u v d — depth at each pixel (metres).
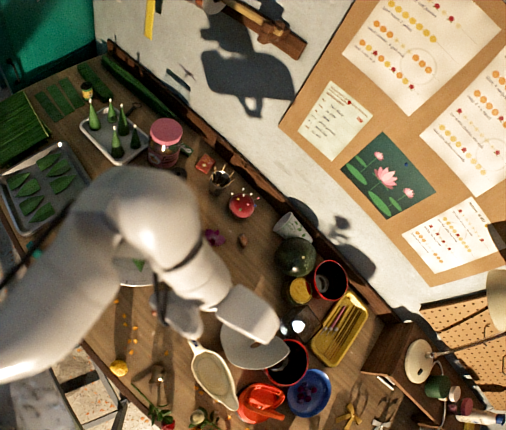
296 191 0.731
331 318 0.684
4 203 0.619
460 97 0.294
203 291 0.295
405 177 0.450
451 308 0.480
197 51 0.676
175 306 0.314
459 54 0.260
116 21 0.848
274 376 0.557
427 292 0.547
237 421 0.511
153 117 0.887
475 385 0.516
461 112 0.304
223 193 0.810
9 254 1.267
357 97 0.439
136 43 0.849
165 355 0.560
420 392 0.499
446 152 0.358
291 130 0.607
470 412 0.414
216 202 0.790
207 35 0.615
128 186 0.199
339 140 0.525
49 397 0.482
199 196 0.786
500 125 0.260
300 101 0.540
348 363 0.638
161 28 0.713
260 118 0.670
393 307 0.675
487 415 0.370
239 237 0.736
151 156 0.735
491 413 0.366
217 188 0.747
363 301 0.746
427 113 0.353
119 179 0.212
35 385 0.485
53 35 0.838
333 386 0.597
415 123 0.379
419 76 0.329
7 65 0.732
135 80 0.896
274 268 0.734
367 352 0.665
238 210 0.744
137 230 0.192
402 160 0.437
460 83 0.283
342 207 0.636
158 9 0.667
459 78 0.280
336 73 0.441
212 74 0.693
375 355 0.634
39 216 0.628
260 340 0.311
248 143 0.761
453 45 0.260
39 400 0.469
